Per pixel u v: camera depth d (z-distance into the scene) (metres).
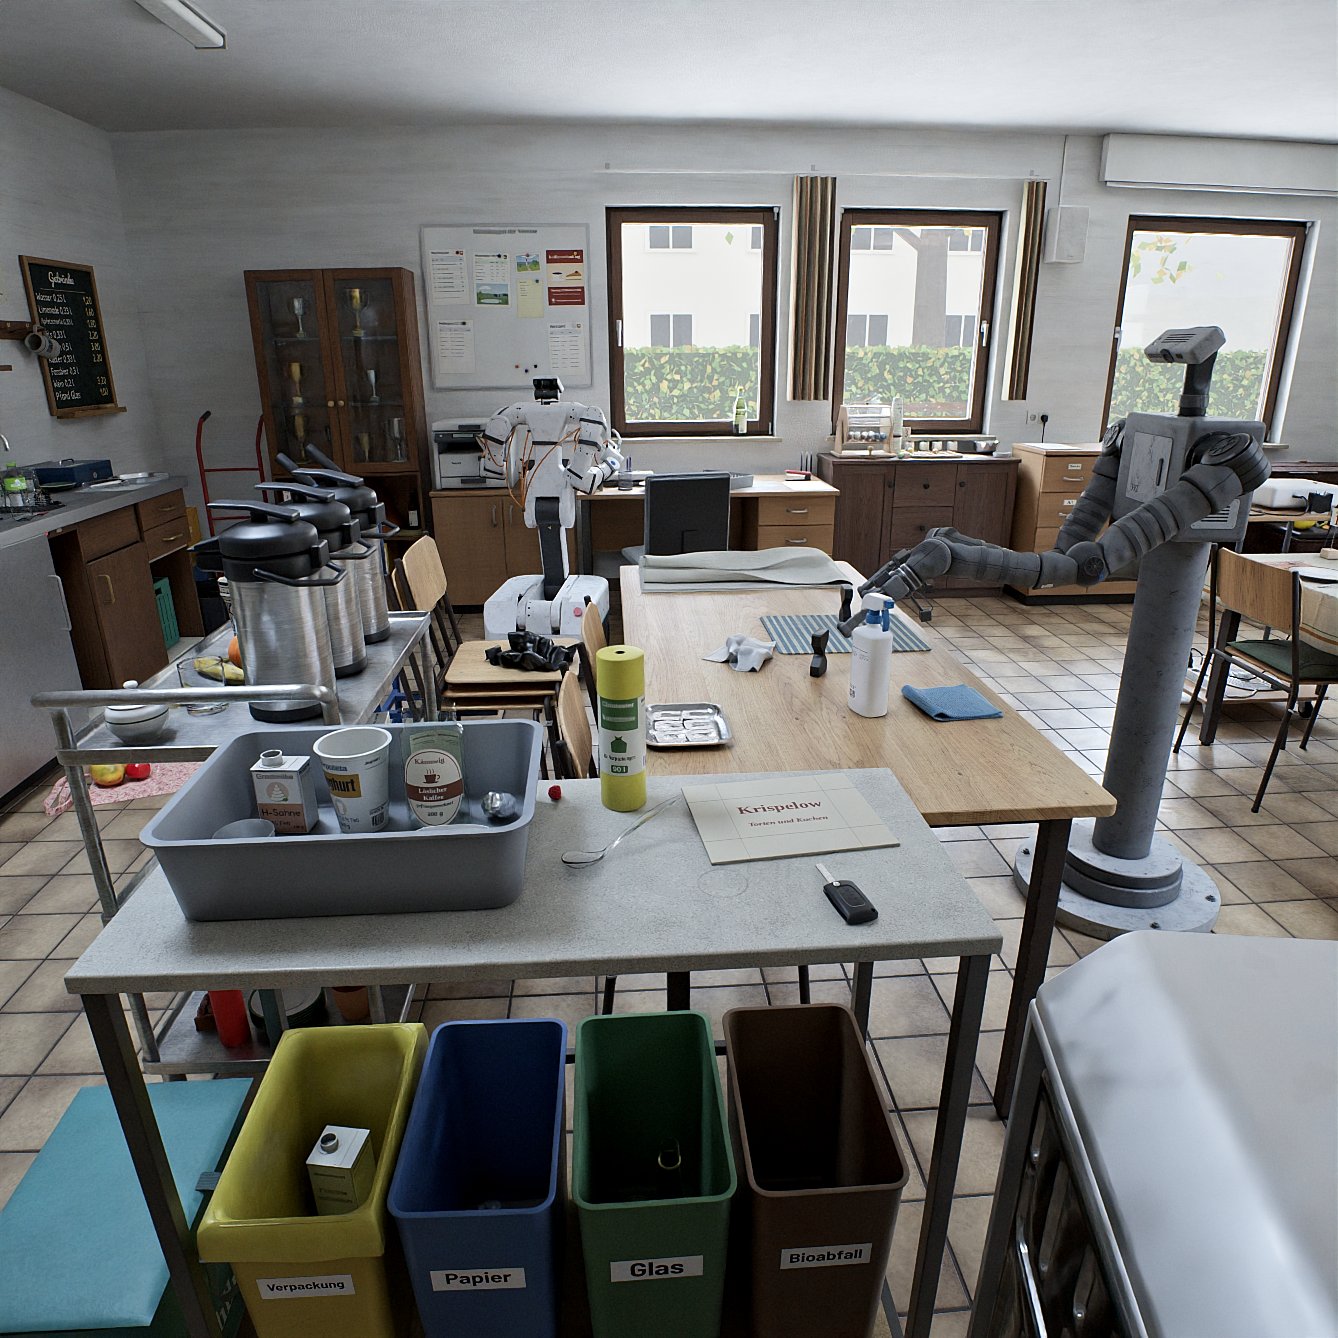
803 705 1.856
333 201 4.821
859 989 1.405
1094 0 3.012
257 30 3.251
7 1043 1.930
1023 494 5.237
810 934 0.932
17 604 2.931
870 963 1.389
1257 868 2.576
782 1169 1.482
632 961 0.902
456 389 5.187
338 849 0.922
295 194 4.795
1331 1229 0.482
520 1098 1.398
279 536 1.433
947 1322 1.361
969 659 4.376
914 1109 1.770
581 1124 1.212
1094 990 0.732
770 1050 1.403
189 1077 1.848
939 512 5.242
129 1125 0.943
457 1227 1.053
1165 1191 0.558
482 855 0.941
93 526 3.470
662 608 2.565
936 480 5.176
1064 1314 0.679
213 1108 1.379
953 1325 1.356
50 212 4.120
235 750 1.145
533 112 4.511
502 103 4.335
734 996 2.094
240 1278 1.065
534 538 5.041
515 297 5.045
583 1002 2.077
